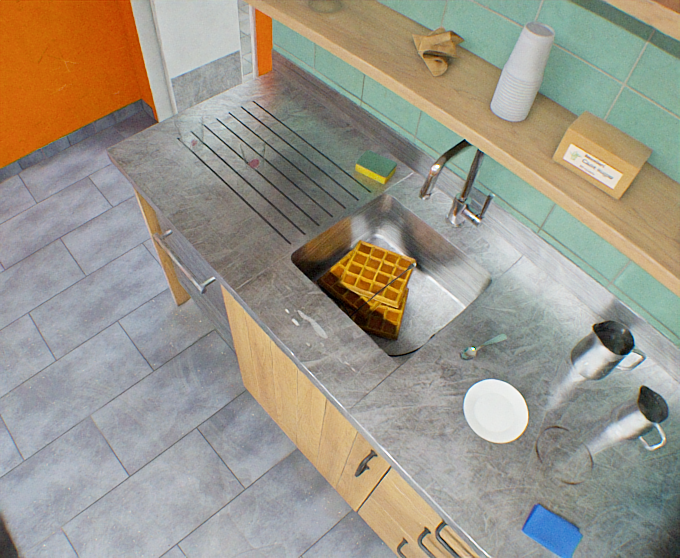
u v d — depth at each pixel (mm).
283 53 1505
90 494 1668
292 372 1199
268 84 1550
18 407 1829
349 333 1065
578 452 931
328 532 1642
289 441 1818
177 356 1989
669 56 704
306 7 1069
